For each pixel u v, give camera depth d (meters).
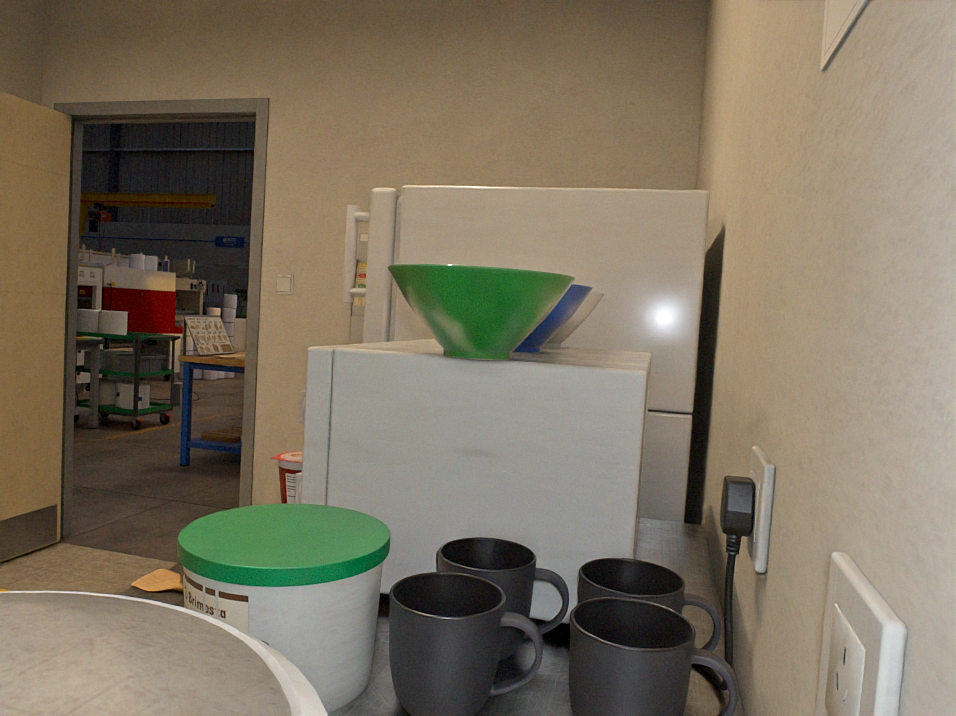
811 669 0.384
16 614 0.248
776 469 0.539
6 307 3.014
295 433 3.062
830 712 0.308
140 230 19.643
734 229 1.012
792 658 0.432
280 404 3.074
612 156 2.688
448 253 1.269
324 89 2.965
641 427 0.676
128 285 9.250
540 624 0.726
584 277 1.212
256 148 3.044
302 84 2.988
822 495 0.391
